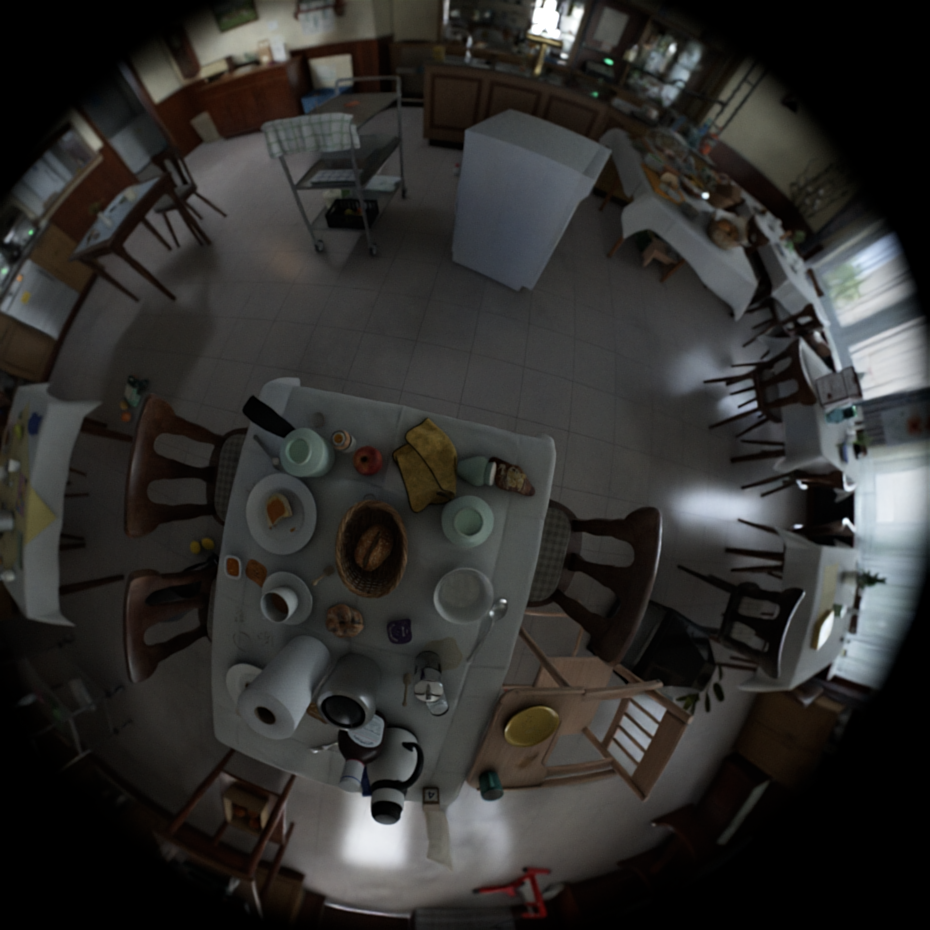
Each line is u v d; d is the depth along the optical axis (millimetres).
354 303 1537
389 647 558
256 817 688
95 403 832
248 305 1515
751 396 1628
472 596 572
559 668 730
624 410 1503
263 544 565
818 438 774
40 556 540
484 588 567
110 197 1379
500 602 583
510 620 582
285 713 318
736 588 910
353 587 580
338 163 1084
